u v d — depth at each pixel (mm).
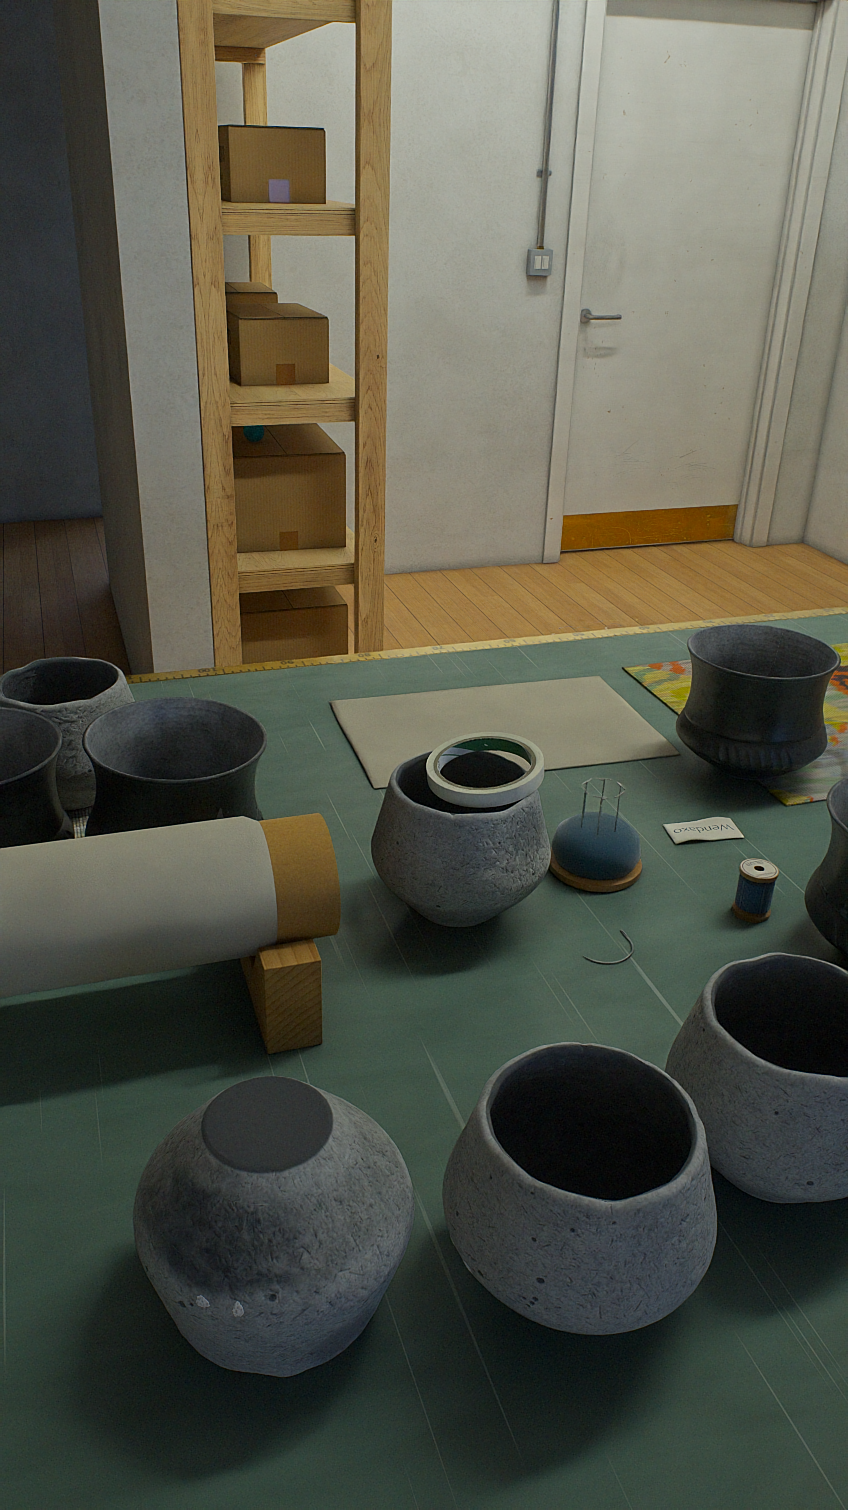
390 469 4376
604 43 4026
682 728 1190
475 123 3924
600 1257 555
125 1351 607
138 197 2234
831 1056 753
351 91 3764
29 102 4403
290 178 2657
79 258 3725
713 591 4482
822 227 4476
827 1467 561
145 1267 578
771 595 4458
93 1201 693
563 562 4759
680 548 4979
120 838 786
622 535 4921
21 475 4995
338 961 907
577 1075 664
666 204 4346
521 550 4699
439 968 903
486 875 882
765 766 1135
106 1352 606
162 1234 570
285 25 2871
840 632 1587
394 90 3802
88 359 3924
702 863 1049
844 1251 675
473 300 4189
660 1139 660
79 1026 832
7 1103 763
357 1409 582
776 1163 644
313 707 1325
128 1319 623
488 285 4181
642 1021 853
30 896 741
